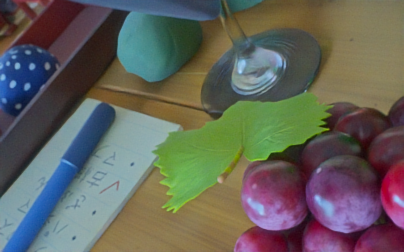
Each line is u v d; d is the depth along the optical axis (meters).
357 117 0.195
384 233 0.155
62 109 0.405
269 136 0.208
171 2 0.068
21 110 0.419
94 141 0.355
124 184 0.325
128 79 0.403
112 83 0.411
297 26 0.345
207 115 0.333
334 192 0.156
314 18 0.341
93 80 0.418
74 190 0.345
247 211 0.175
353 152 0.178
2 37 2.555
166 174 0.225
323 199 0.158
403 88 0.273
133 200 0.318
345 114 0.200
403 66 0.282
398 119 0.202
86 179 0.346
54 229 0.330
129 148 0.344
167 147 0.235
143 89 0.385
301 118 0.212
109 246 0.304
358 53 0.303
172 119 0.348
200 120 0.334
